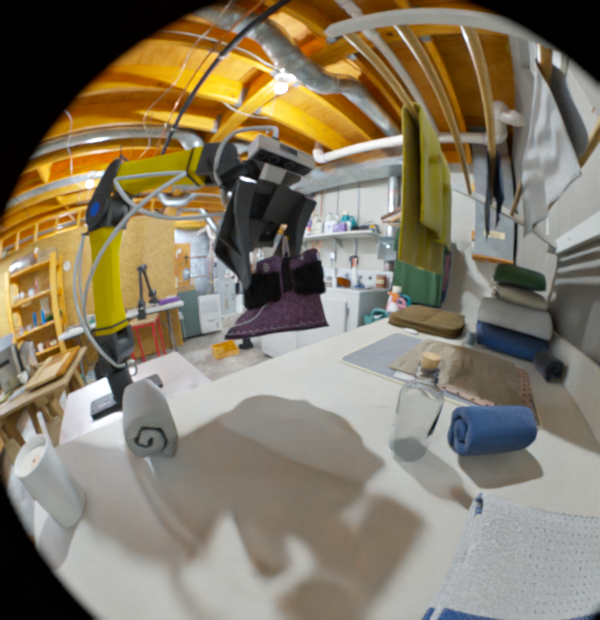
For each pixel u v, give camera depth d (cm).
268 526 10.7
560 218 34.3
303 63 32.1
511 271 43.2
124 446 12.6
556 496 9.6
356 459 17.7
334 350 42.9
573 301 31.7
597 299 20.2
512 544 6.3
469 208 144.9
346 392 28.6
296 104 89.0
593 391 17.6
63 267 77.3
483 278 158.9
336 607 5.6
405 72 37.6
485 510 9.0
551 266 47.5
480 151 94.1
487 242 121.7
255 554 8.4
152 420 12.2
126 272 168.9
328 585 7.1
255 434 19.5
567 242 30.3
